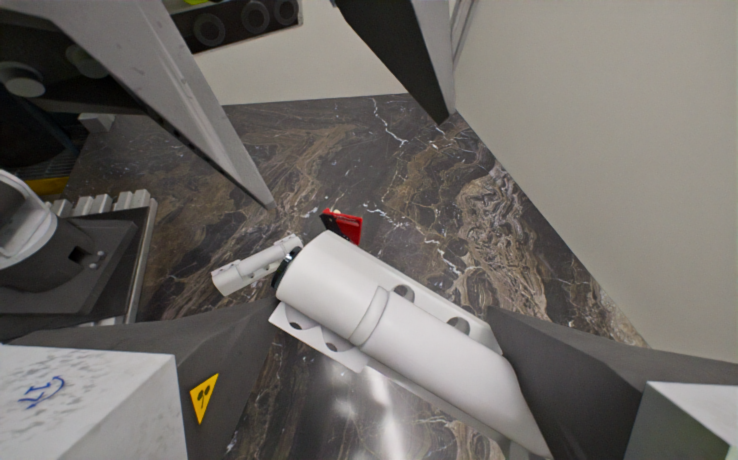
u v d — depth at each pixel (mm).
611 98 412
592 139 449
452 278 462
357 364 91
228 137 54
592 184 462
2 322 321
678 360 57
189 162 565
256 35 147
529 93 546
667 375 51
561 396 65
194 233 468
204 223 481
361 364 91
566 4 449
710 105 318
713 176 326
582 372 59
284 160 595
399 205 548
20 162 1451
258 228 485
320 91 737
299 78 694
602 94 423
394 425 335
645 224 400
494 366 84
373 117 724
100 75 64
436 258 483
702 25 313
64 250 326
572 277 485
